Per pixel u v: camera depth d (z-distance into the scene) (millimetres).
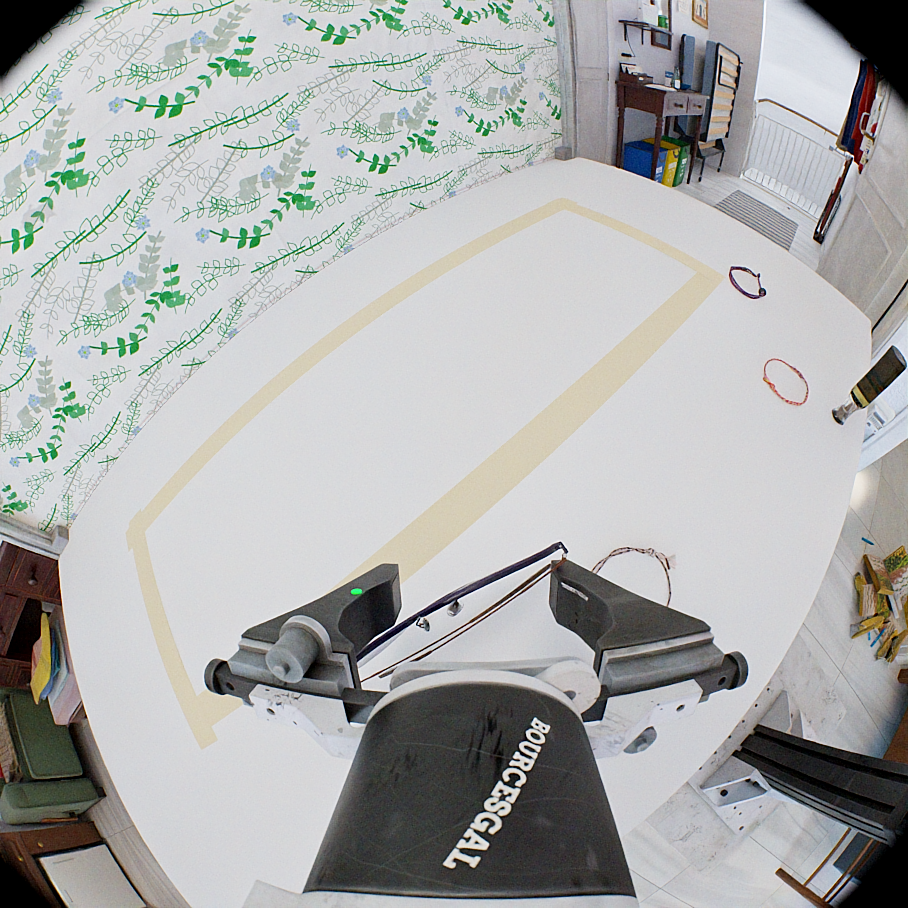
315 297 418
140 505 336
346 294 405
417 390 315
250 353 398
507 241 396
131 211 212
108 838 510
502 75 326
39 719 590
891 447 341
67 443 307
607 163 1464
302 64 198
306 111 255
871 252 286
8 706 468
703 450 240
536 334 318
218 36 112
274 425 334
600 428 266
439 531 257
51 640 493
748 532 205
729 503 218
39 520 308
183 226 273
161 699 230
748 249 334
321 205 374
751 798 189
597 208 411
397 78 272
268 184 306
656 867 414
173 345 367
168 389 400
